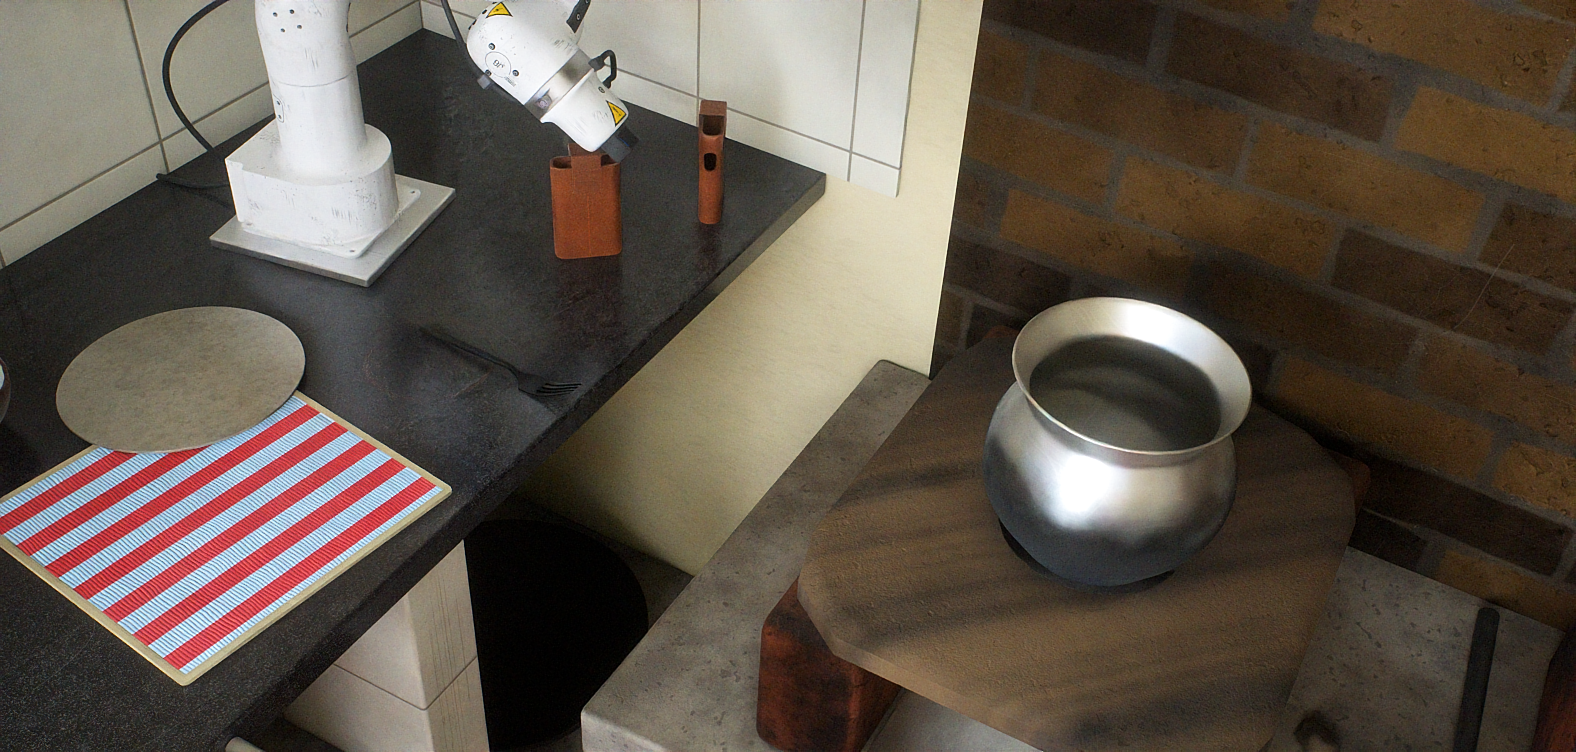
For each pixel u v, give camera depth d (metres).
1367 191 1.464
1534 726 1.541
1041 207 1.644
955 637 1.288
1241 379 1.309
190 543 1.238
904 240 1.769
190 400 1.354
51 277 1.479
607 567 2.191
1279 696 1.281
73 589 1.191
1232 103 1.476
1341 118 1.435
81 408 1.339
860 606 1.304
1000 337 1.657
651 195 1.685
